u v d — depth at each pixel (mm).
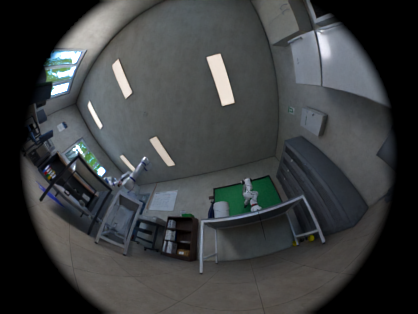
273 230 1310
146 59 1125
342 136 444
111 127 2077
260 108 1926
